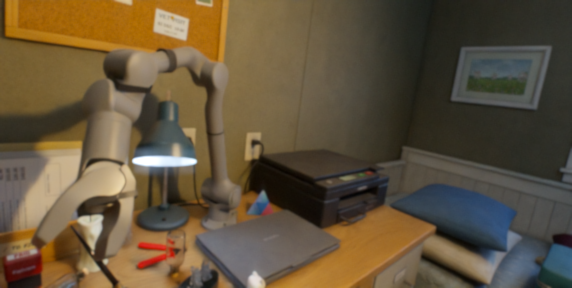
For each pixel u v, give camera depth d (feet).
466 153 6.067
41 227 1.045
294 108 4.117
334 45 4.428
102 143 1.328
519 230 5.216
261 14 3.403
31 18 2.012
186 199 3.234
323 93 4.486
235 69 3.321
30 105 2.135
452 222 3.608
